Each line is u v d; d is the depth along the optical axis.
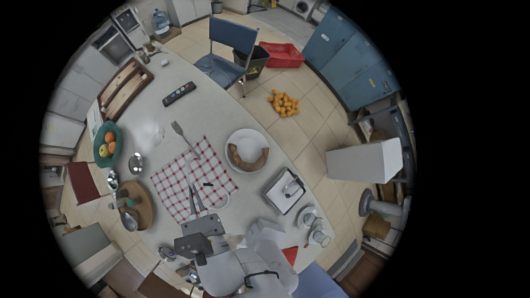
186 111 0.443
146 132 0.440
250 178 0.431
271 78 1.224
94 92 0.981
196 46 1.258
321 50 0.832
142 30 0.871
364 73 0.569
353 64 0.617
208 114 0.442
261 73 1.227
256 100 1.206
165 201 0.425
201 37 1.272
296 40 1.285
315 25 1.357
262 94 1.210
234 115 0.442
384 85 0.427
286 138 1.186
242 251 0.178
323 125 1.196
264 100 1.206
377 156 0.473
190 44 1.263
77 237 0.629
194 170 0.431
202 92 0.447
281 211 0.404
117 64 1.142
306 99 1.213
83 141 1.192
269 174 0.432
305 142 1.185
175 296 0.444
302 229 0.419
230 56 1.242
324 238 0.331
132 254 1.107
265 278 0.113
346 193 1.153
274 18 1.331
